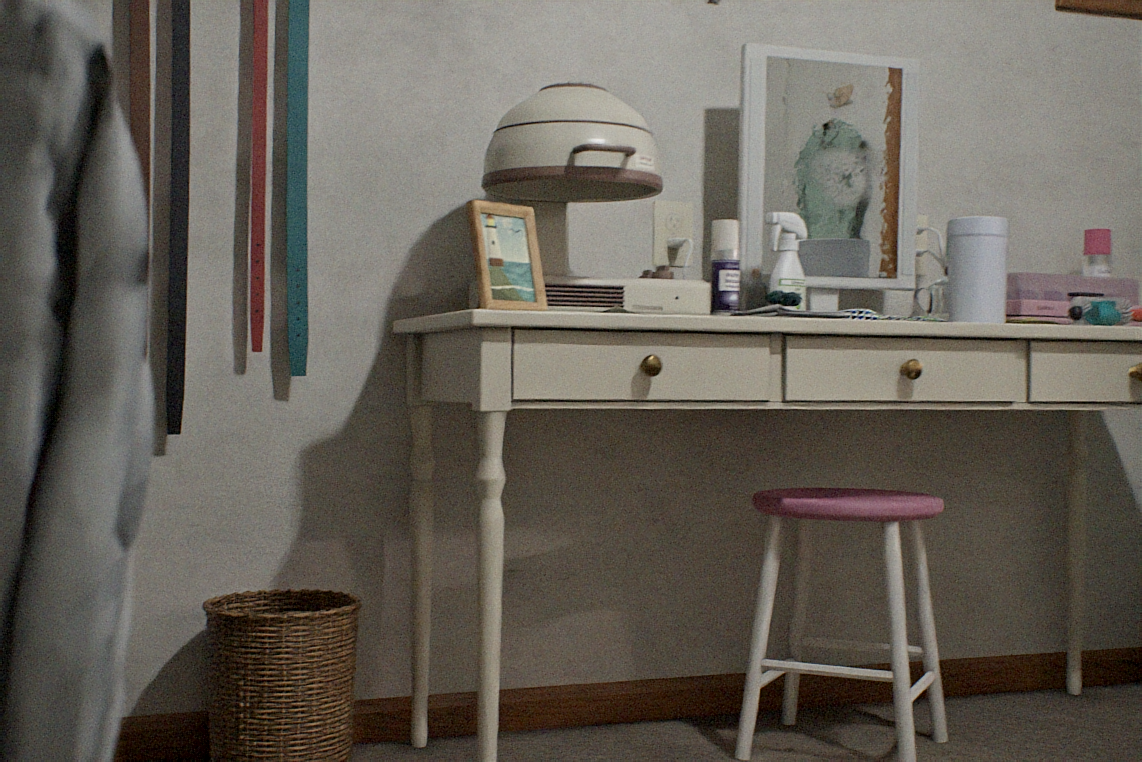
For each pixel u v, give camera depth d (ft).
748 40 9.172
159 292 7.928
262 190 7.980
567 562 8.781
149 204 7.770
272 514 8.155
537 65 8.679
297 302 8.045
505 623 8.647
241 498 8.094
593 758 8.027
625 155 7.471
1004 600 9.902
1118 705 9.526
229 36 8.045
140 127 7.752
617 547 8.896
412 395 8.161
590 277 8.001
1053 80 9.995
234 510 8.082
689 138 9.036
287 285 8.028
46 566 2.683
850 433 9.465
